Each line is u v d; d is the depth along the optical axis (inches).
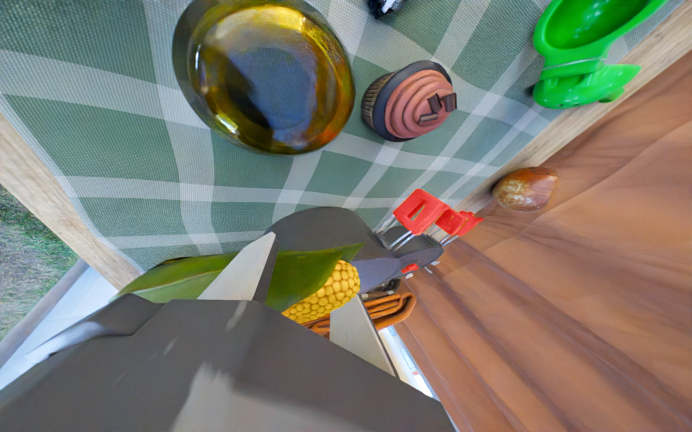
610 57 7.75
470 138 8.98
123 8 3.43
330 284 3.54
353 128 6.70
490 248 16.92
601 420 11.58
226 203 7.54
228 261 3.91
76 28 3.44
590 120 11.01
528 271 14.66
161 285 3.51
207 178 6.47
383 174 9.07
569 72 5.86
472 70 6.38
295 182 7.79
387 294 18.98
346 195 9.43
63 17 3.31
